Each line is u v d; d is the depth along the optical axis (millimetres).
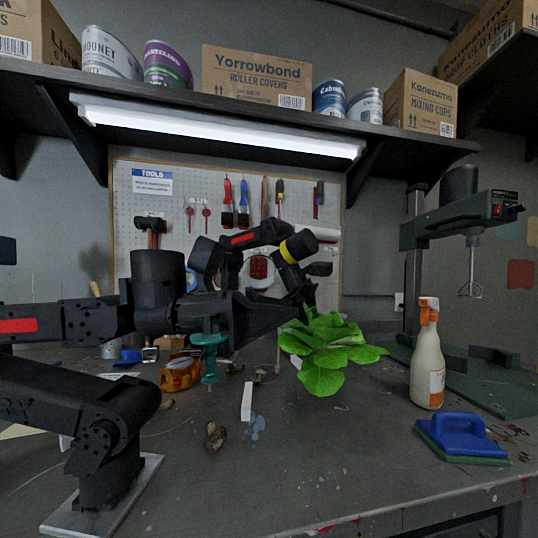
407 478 247
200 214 764
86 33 518
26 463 262
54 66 469
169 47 557
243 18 793
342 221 869
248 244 480
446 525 280
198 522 200
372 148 712
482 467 262
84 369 533
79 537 184
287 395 422
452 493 230
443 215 570
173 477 245
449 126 720
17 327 199
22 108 569
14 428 321
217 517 204
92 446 189
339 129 618
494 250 1078
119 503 210
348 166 843
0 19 462
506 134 1069
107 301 200
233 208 783
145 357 589
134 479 235
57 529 188
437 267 1009
